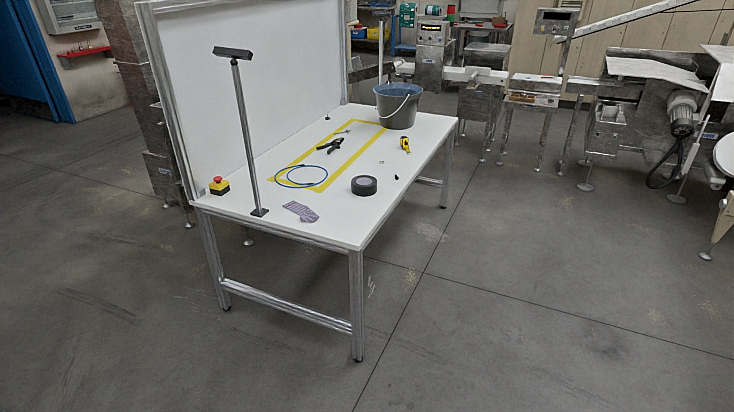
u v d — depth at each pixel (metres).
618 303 2.354
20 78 4.888
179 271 2.628
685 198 3.342
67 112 4.898
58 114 5.267
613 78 3.604
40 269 2.658
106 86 5.231
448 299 2.394
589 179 3.635
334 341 2.142
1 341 2.162
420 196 3.409
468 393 1.883
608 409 1.811
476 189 3.501
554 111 3.459
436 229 3.000
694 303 2.349
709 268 2.605
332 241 1.678
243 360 2.047
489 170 3.803
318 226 1.749
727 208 2.486
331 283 2.519
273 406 1.837
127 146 4.361
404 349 2.095
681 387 1.899
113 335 2.190
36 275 2.608
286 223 1.771
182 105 1.803
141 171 3.852
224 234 2.971
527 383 1.923
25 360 2.059
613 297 2.395
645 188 3.489
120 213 3.227
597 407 1.819
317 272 2.608
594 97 3.591
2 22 4.509
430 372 1.979
